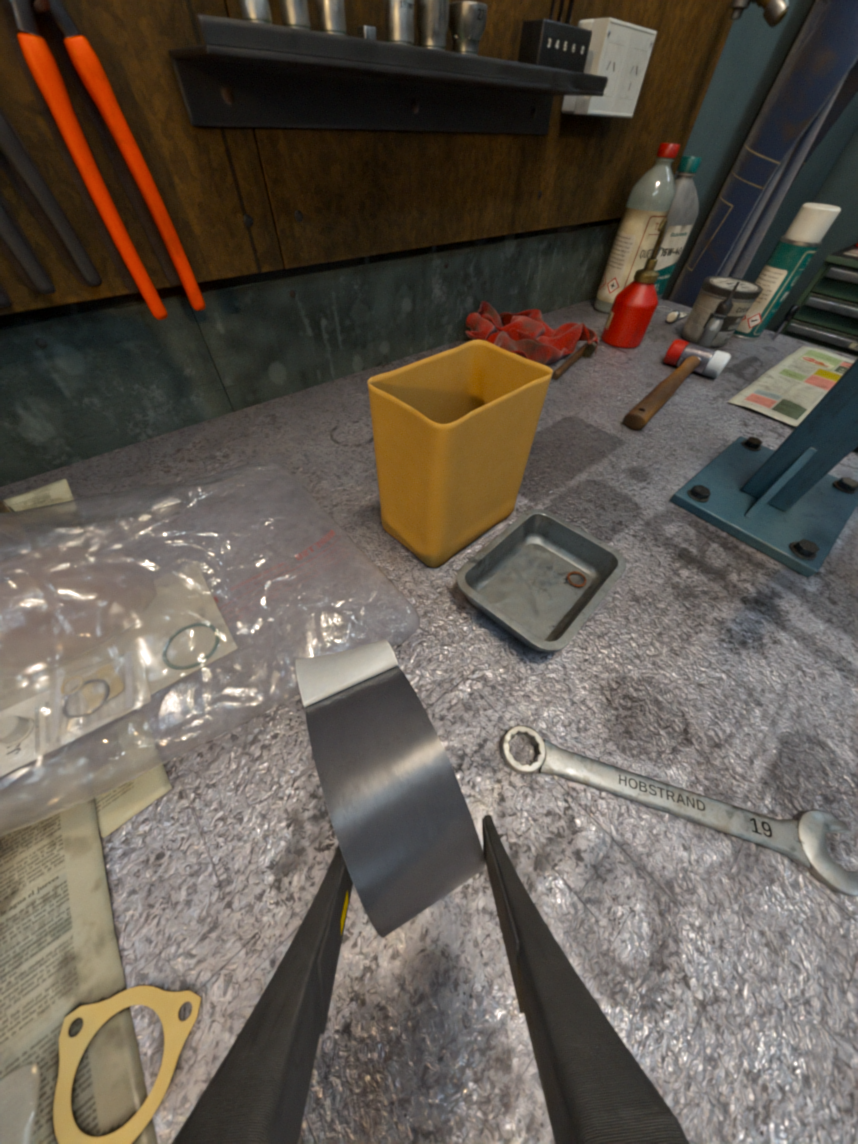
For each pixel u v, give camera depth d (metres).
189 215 0.357
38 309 0.345
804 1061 0.172
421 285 0.581
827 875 0.211
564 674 0.289
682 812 0.228
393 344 0.613
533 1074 0.167
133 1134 0.152
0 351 0.342
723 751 0.258
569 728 0.264
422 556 0.345
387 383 0.279
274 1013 0.090
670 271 0.838
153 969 0.183
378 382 0.274
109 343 0.388
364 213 0.453
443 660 0.293
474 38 0.370
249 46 0.267
